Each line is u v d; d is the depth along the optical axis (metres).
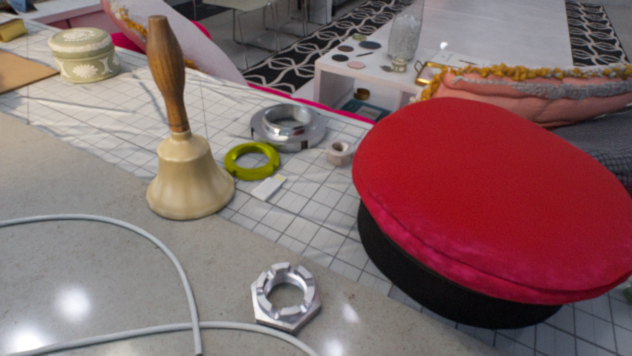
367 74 1.817
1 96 0.465
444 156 0.258
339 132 0.436
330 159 0.382
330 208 0.332
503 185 0.236
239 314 0.244
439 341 0.236
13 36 0.622
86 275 0.263
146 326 0.235
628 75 0.944
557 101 0.991
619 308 0.265
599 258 0.208
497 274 0.197
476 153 0.261
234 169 0.356
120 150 0.387
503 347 0.238
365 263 0.286
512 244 0.206
